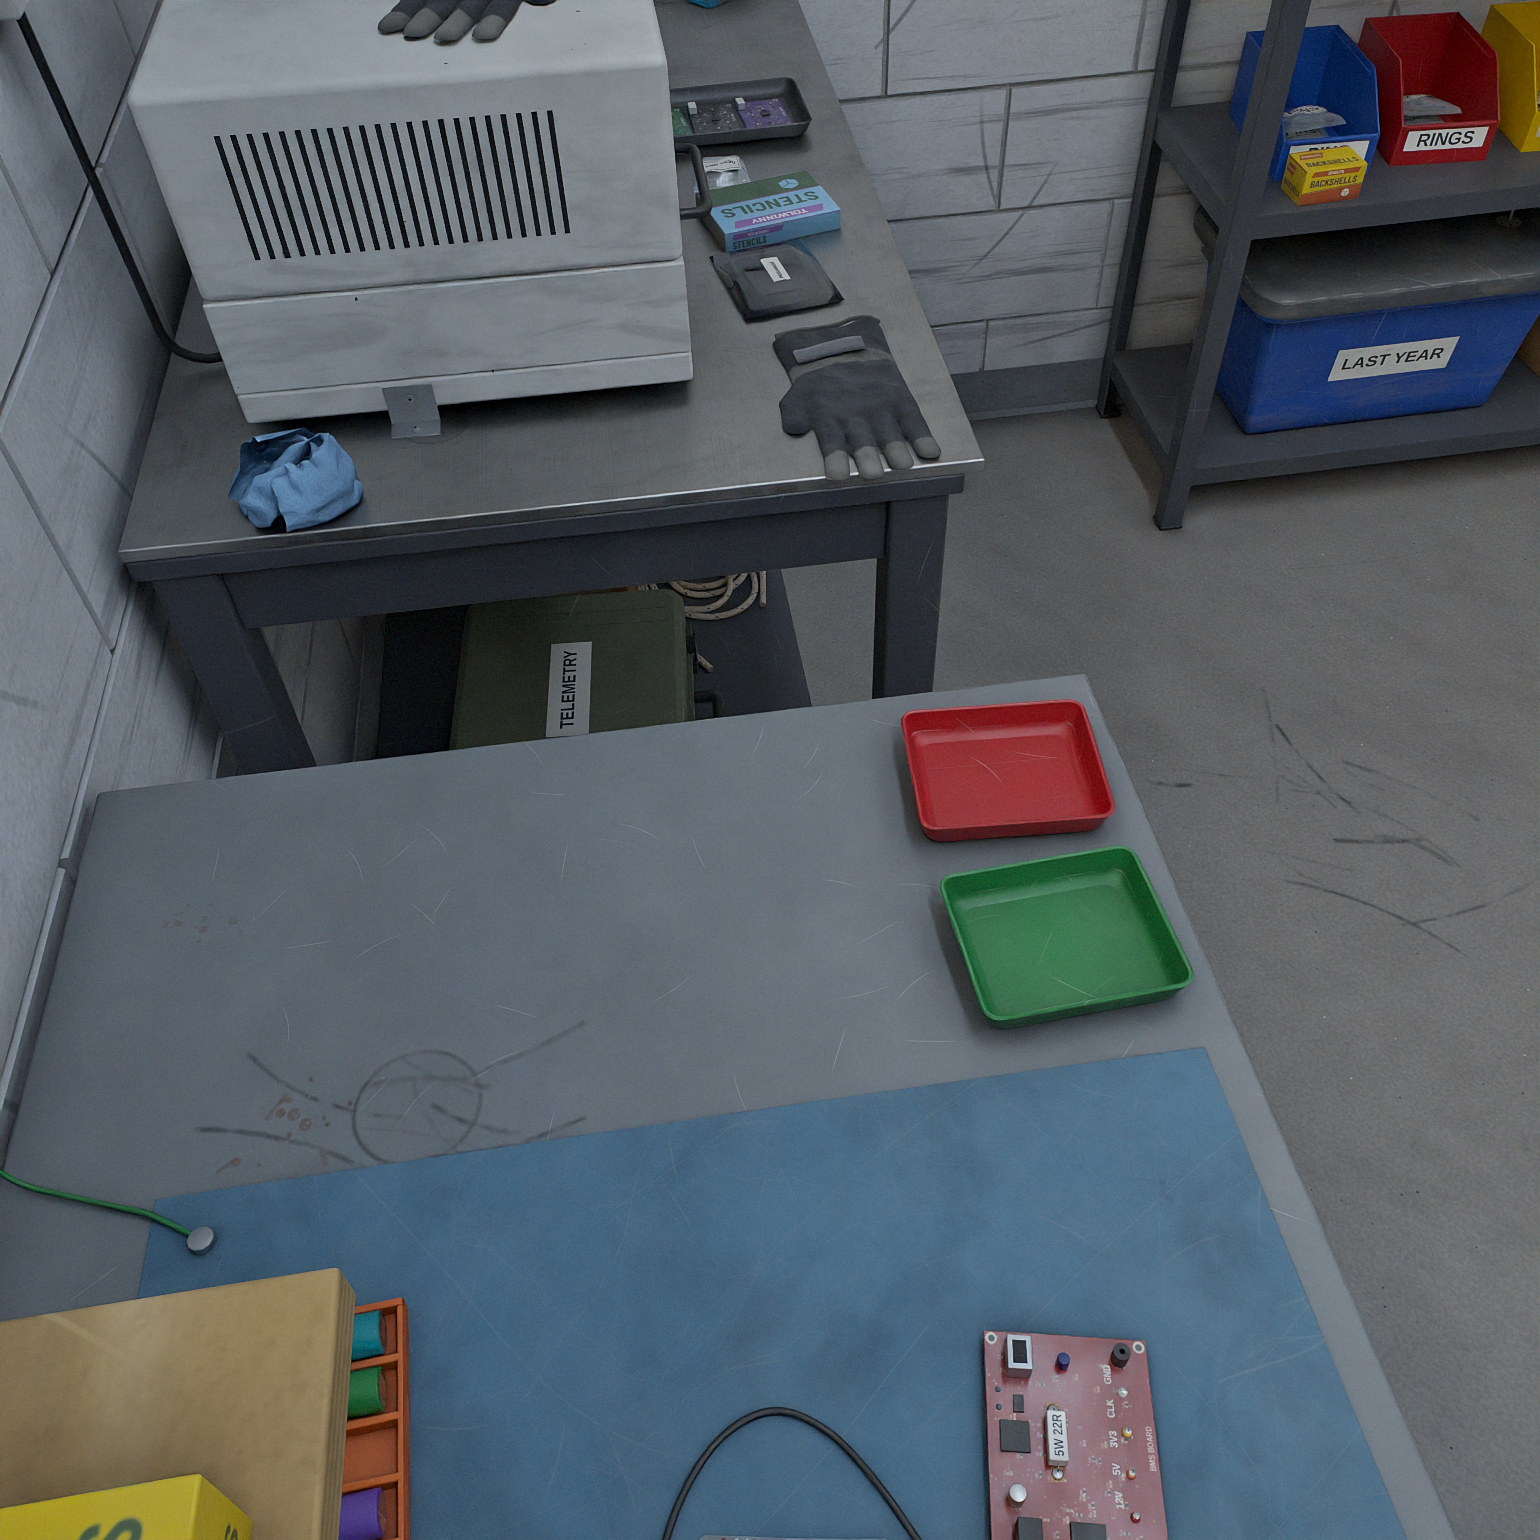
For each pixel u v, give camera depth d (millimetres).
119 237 1127
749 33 1689
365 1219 755
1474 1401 1440
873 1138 778
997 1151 771
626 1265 734
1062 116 2234
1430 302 2156
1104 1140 774
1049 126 2243
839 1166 767
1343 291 2132
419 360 1119
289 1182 771
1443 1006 1750
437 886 908
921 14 2090
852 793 952
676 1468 668
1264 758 2036
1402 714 2087
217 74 970
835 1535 647
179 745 1176
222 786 973
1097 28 2143
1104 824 928
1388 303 2145
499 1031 833
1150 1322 707
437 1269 735
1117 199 2358
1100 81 2202
